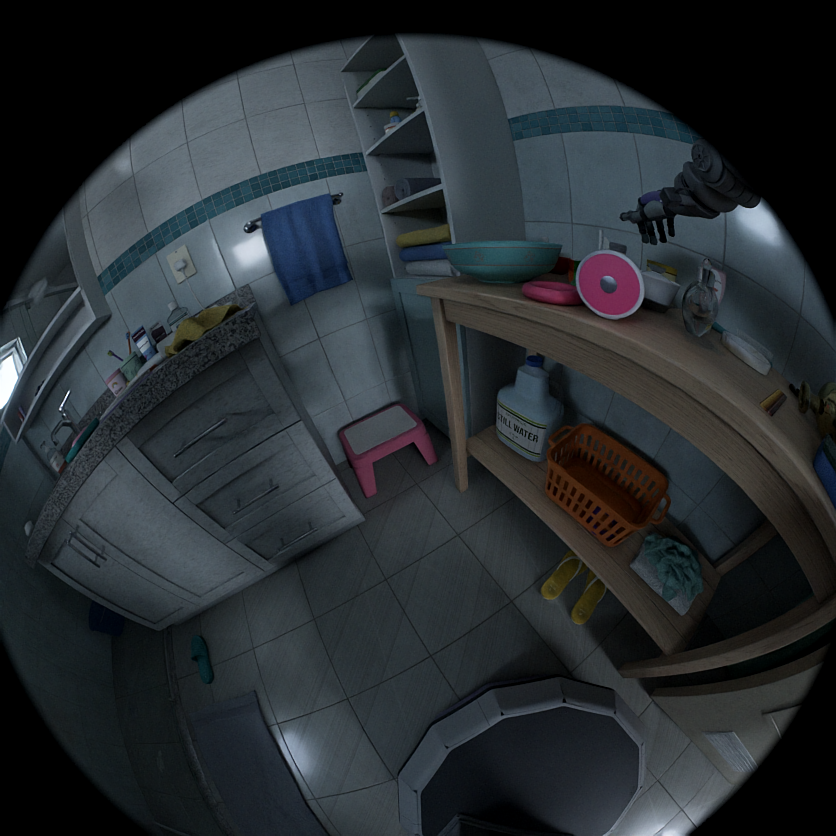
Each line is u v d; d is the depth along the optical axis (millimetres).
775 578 206
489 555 855
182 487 486
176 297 479
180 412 402
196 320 374
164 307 472
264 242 532
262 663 704
